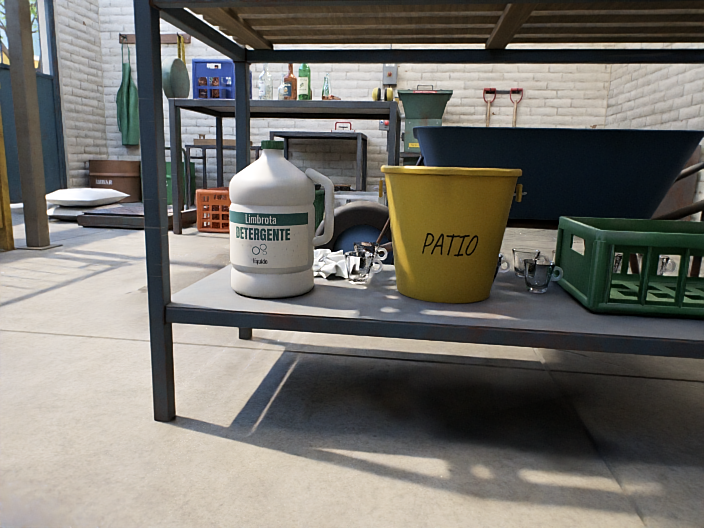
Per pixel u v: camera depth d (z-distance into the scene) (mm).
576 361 1268
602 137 1271
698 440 908
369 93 5434
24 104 2486
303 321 853
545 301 979
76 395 1017
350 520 681
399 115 3391
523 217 1398
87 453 819
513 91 5235
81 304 1648
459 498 732
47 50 5088
